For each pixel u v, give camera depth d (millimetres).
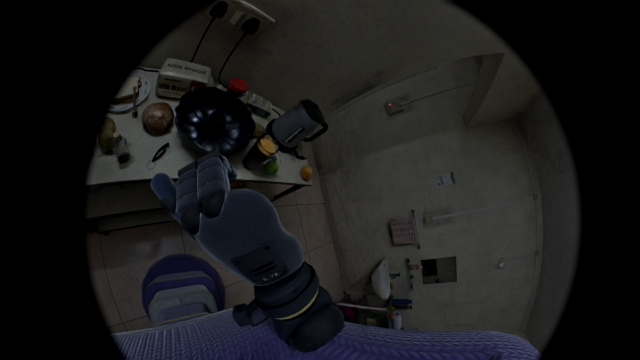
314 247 1856
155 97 168
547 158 442
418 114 1322
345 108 1805
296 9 171
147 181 201
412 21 206
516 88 322
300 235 1694
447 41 250
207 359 76
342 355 100
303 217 1791
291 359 108
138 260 443
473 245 1200
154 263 484
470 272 1227
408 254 1634
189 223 64
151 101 161
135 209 294
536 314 557
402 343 94
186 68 176
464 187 1200
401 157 1532
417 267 1515
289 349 119
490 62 287
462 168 1180
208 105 313
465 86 918
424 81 1169
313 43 318
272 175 545
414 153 1443
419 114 1316
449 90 1044
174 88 190
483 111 719
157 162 215
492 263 1072
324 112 756
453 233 1321
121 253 347
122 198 241
